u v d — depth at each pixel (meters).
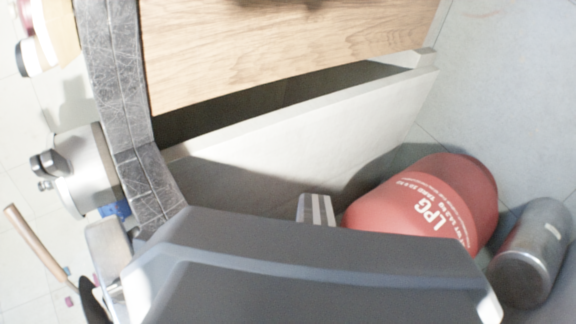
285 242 0.084
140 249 0.090
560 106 0.555
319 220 0.124
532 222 0.578
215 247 0.078
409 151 1.011
